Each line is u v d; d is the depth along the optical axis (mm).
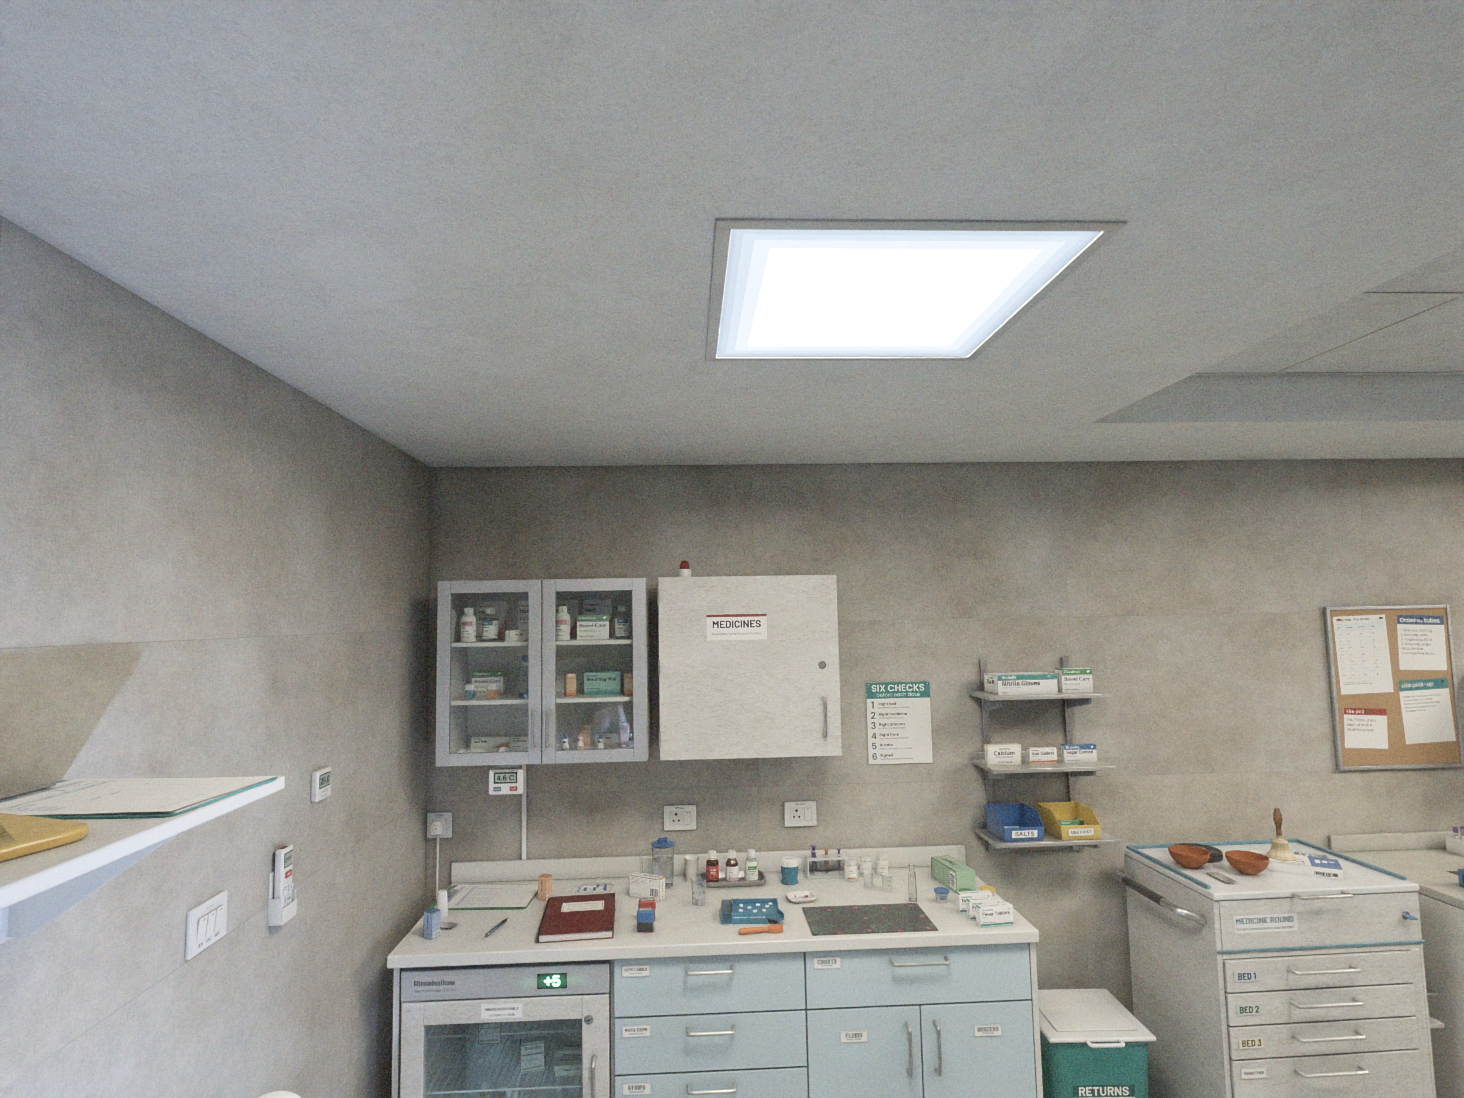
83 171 966
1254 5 735
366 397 1958
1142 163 992
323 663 1992
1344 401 2412
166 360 1403
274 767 1749
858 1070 2190
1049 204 1088
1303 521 3001
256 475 1693
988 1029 2215
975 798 2851
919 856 2803
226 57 777
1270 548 2985
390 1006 2402
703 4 721
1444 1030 2463
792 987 2200
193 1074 1450
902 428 2392
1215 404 2392
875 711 2854
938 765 2855
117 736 1269
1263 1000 2285
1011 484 2958
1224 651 2942
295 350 1612
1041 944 2818
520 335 1551
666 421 2253
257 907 1672
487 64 794
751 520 2898
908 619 2895
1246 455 2921
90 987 1204
